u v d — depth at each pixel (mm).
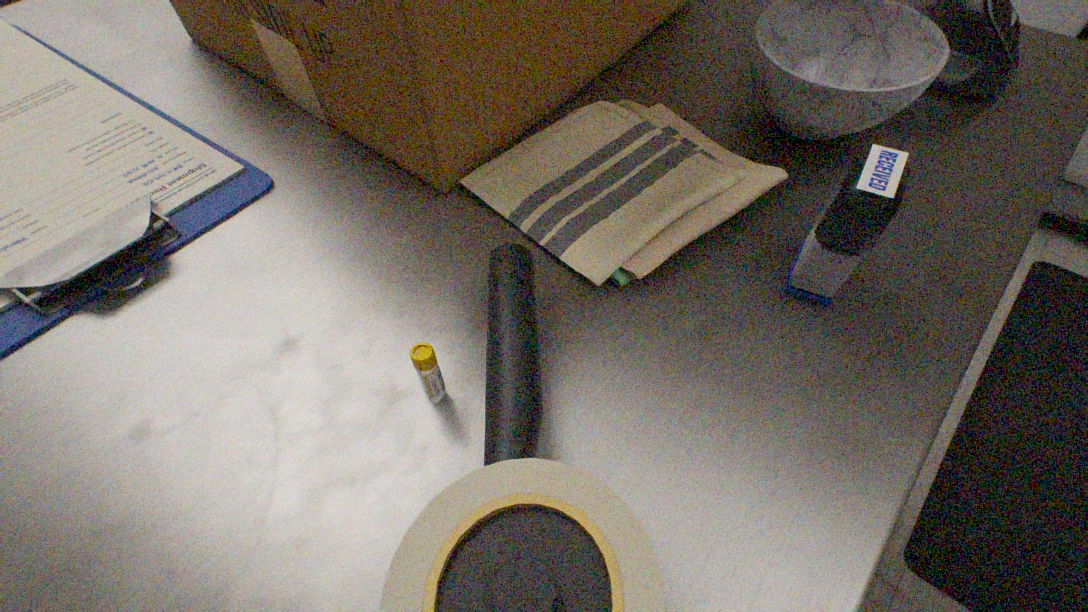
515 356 285
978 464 1214
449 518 229
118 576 267
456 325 349
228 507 284
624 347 342
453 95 369
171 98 465
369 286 365
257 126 450
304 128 451
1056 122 470
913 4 572
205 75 484
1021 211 413
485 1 352
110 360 330
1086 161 1518
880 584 1084
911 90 389
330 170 426
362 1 326
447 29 338
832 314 360
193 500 286
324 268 372
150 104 459
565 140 433
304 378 325
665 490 292
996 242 396
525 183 406
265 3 392
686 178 411
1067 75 505
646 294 366
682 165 419
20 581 266
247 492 288
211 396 318
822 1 458
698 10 567
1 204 386
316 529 278
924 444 311
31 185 396
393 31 326
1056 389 1320
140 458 298
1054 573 1099
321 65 401
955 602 1073
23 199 389
